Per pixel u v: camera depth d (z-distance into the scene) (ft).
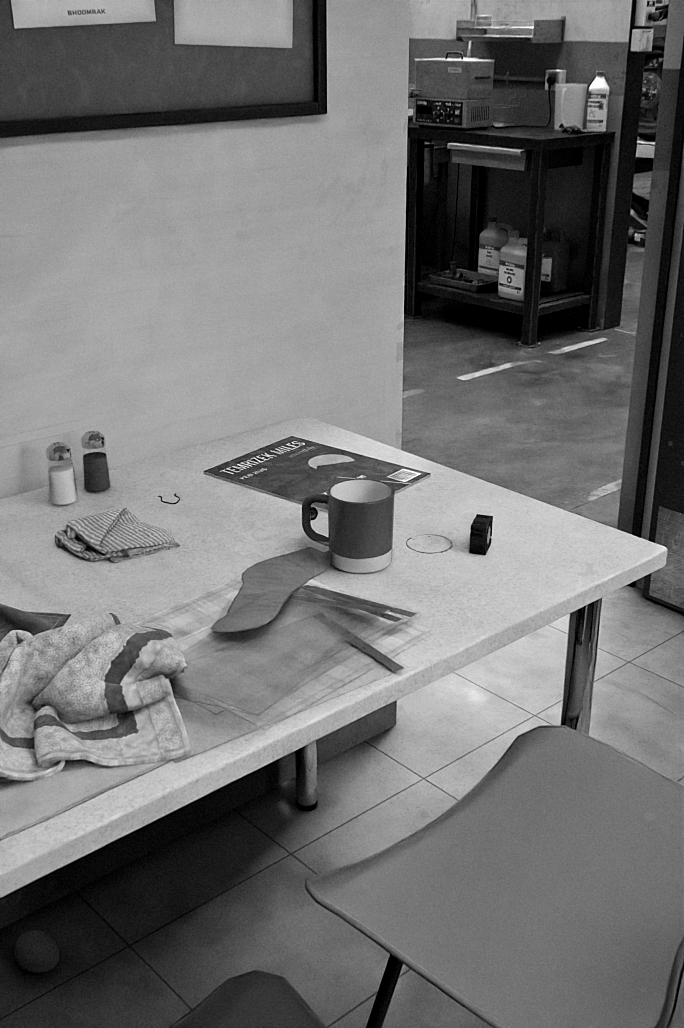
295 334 6.311
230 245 5.854
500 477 12.154
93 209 5.292
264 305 6.110
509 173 18.372
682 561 9.211
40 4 4.832
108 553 4.737
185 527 5.058
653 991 3.834
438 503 5.300
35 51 4.881
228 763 3.473
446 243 19.773
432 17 18.710
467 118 16.719
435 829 4.614
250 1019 3.659
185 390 5.932
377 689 3.845
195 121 5.446
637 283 20.890
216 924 6.189
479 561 4.737
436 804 7.126
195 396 5.986
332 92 5.997
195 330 5.864
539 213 16.178
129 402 5.728
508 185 18.450
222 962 5.941
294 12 5.678
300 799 7.046
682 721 7.955
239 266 5.929
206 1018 3.700
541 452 12.845
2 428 5.312
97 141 5.207
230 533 4.999
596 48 16.613
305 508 4.709
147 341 5.693
